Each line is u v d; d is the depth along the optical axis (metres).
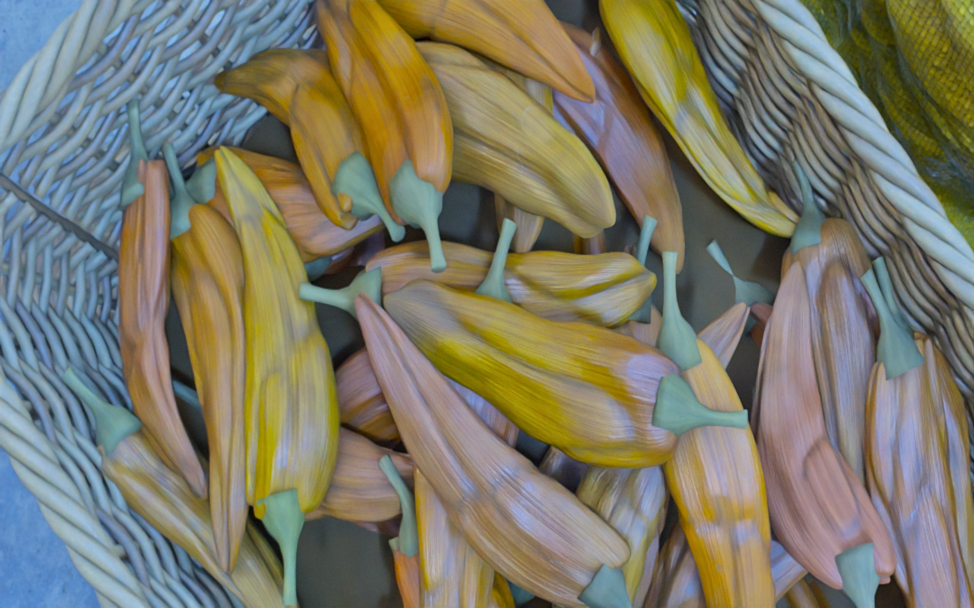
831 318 0.454
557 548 0.418
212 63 0.479
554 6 0.492
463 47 0.451
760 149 0.498
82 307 0.496
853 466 0.450
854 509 0.435
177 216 0.458
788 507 0.439
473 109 0.440
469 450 0.412
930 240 0.418
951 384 0.463
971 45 0.466
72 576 1.223
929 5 0.486
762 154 0.505
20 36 1.247
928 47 0.506
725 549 0.423
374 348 0.414
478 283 0.441
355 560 0.480
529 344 0.414
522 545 0.417
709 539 0.422
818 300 0.458
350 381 0.460
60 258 0.485
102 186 0.477
